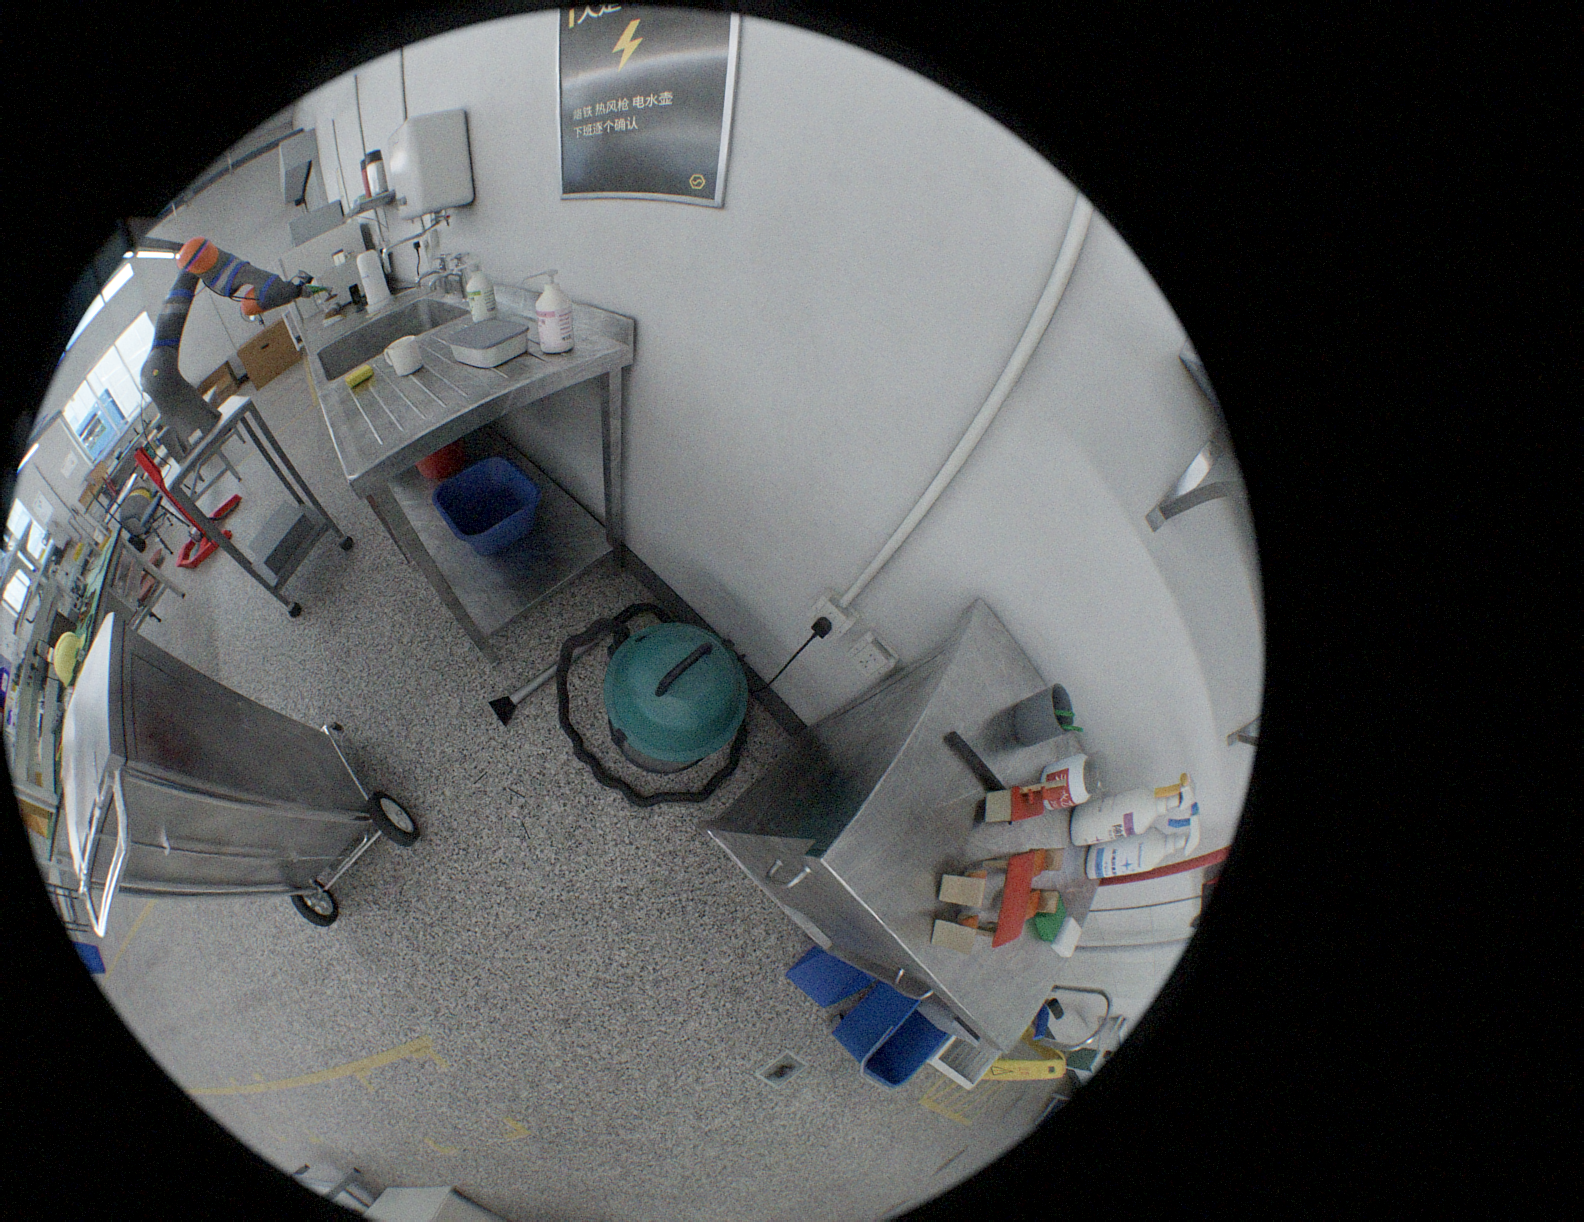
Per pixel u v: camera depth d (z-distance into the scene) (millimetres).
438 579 851
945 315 247
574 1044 789
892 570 584
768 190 262
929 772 335
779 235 319
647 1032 818
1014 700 368
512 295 804
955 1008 215
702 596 1194
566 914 1001
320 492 1753
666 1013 852
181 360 1893
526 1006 847
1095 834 221
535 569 1266
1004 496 335
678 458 871
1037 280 111
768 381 544
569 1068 738
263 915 830
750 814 738
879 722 530
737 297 457
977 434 309
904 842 305
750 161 230
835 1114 545
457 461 1446
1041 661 385
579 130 277
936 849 298
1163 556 131
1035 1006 153
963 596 480
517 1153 483
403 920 941
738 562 948
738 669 947
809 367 466
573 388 992
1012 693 372
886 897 282
